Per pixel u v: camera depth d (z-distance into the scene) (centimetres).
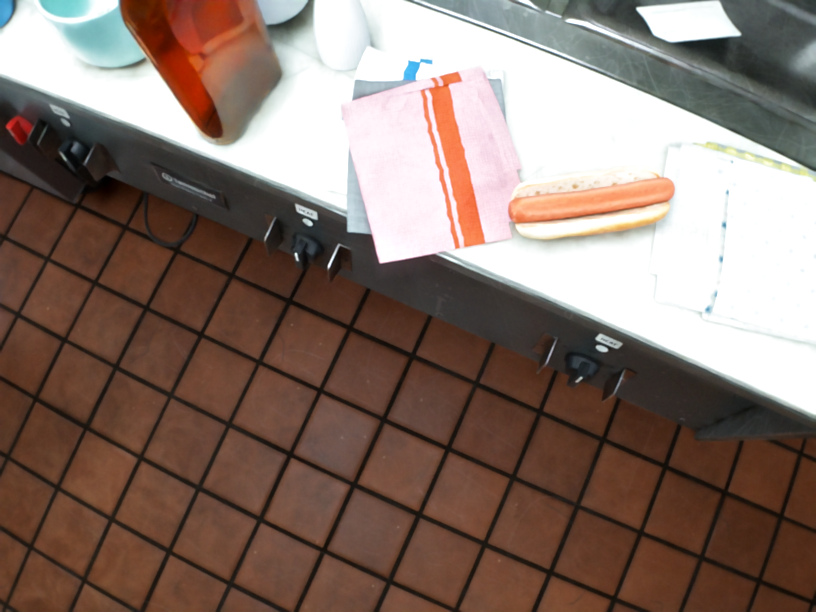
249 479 126.4
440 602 120.8
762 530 122.7
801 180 45.2
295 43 50.4
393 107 46.9
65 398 130.4
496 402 129.6
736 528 123.0
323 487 126.0
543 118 48.6
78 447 128.1
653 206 43.7
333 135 48.4
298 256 68.7
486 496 125.3
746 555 121.6
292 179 47.6
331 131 48.5
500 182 46.5
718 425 66.1
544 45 50.0
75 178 117.5
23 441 128.3
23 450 127.8
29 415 129.7
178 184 71.8
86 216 140.0
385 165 46.3
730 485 125.1
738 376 43.8
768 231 45.0
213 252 137.5
